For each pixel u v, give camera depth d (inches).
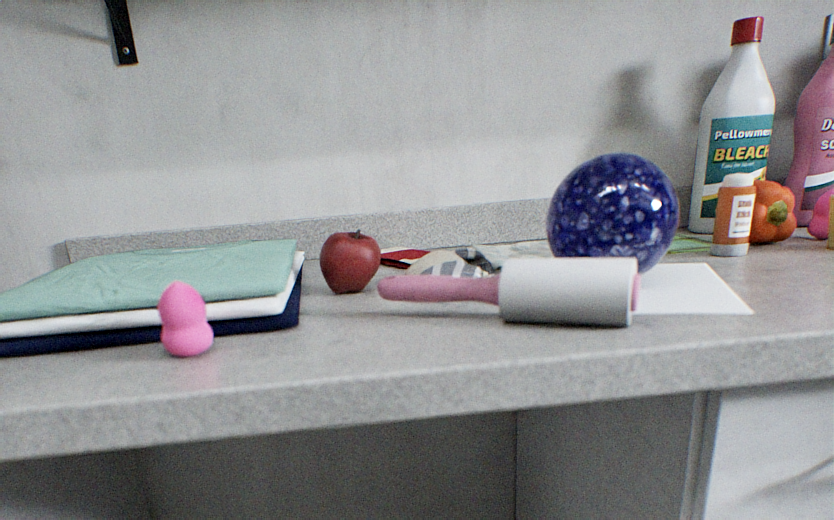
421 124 35.68
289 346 20.09
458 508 45.59
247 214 36.78
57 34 32.66
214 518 44.30
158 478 42.77
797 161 34.19
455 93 35.22
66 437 16.86
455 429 43.16
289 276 25.84
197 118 34.66
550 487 36.58
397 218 36.78
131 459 40.59
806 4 34.92
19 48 32.76
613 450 27.05
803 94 33.08
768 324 18.43
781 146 37.72
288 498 44.16
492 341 18.92
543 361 17.14
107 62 33.32
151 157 35.22
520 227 37.54
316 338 20.75
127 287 22.35
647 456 23.93
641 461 24.48
